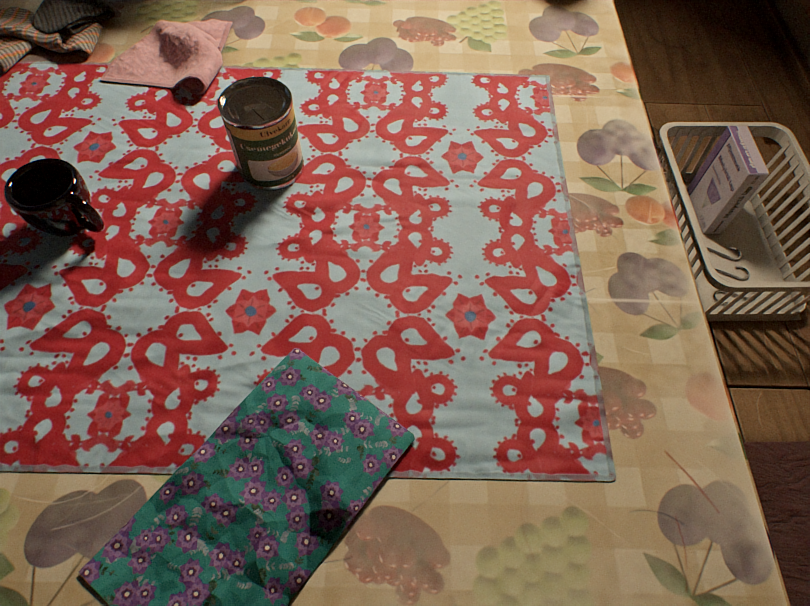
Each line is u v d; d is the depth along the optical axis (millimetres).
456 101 659
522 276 536
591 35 728
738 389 796
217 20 717
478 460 446
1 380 473
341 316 510
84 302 513
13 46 671
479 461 446
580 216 575
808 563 648
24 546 410
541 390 477
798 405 785
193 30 665
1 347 489
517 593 400
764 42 1201
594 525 424
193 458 440
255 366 484
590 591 401
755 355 824
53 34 682
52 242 546
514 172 603
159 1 749
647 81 1130
